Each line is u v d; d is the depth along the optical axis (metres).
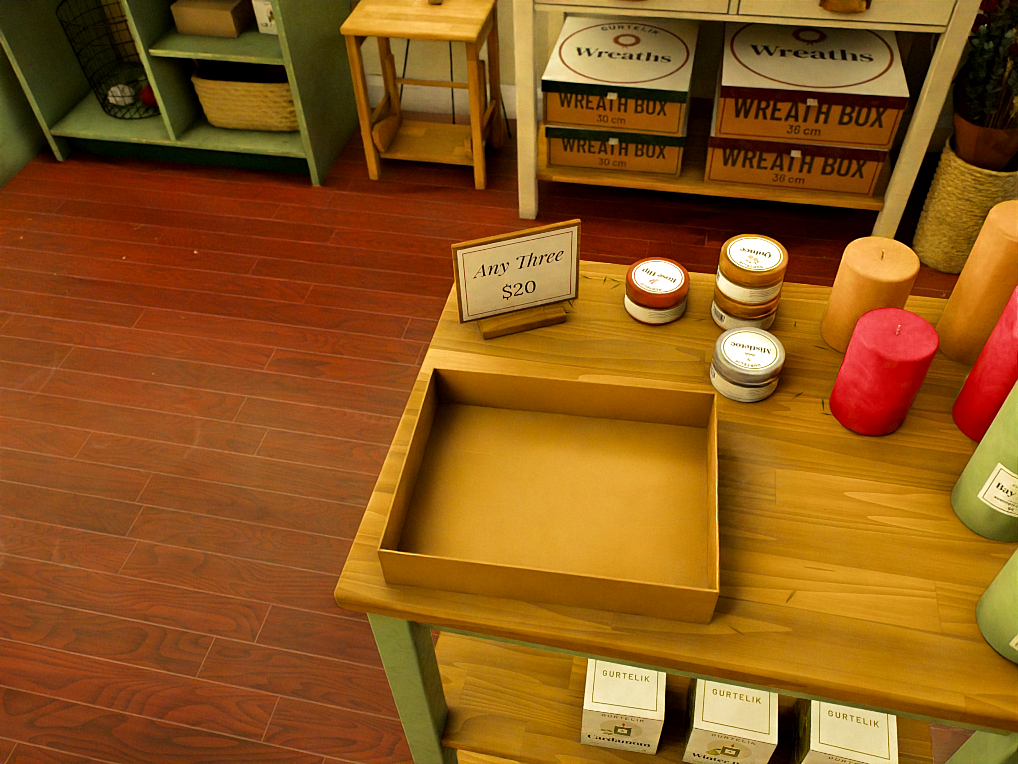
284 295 2.173
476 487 0.755
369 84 2.742
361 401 1.914
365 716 1.428
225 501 1.740
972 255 0.784
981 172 1.922
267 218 2.402
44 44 2.505
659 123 2.109
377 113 2.453
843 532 0.713
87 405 1.936
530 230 0.827
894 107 1.949
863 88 1.958
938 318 0.883
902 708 0.626
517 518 0.732
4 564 1.657
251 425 1.877
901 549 0.700
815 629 0.655
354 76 2.278
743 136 2.078
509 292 0.873
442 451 0.785
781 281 0.841
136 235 2.370
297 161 2.518
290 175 2.547
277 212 2.420
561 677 0.987
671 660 0.648
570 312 0.910
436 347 0.881
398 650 0.779
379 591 0.691
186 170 2.586
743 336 0.819
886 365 0.717
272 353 2.030
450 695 0.977
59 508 1.743
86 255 2.316
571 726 0.948
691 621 0.661
